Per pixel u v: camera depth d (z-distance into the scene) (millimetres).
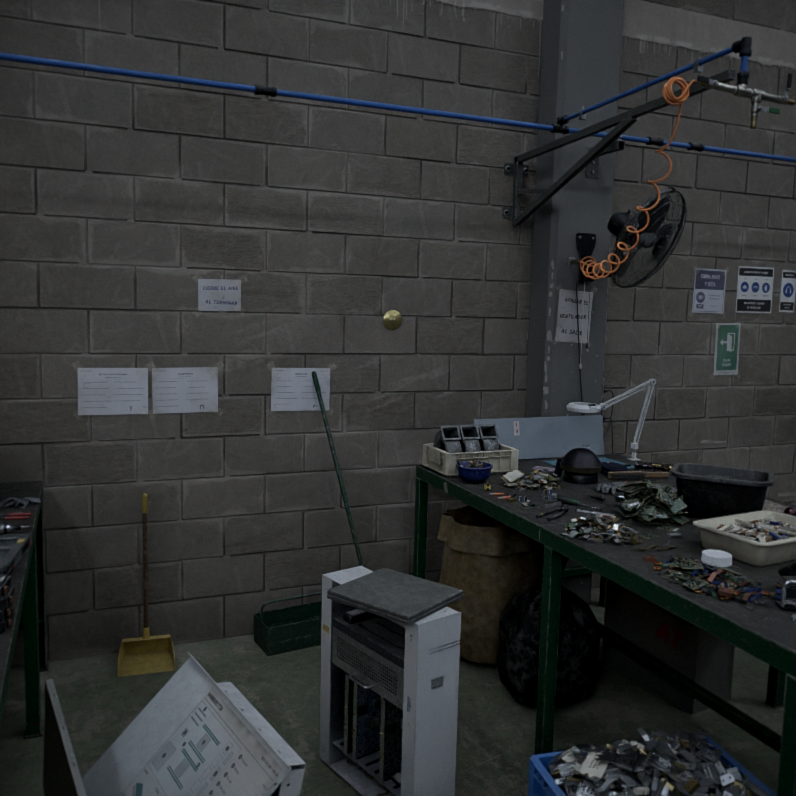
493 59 4091
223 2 3555
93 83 3390
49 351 3446
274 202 3745
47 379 3455
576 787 2174
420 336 4114
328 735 2811
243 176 3678
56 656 3607
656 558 2528
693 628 3254
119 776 2036
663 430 4807
